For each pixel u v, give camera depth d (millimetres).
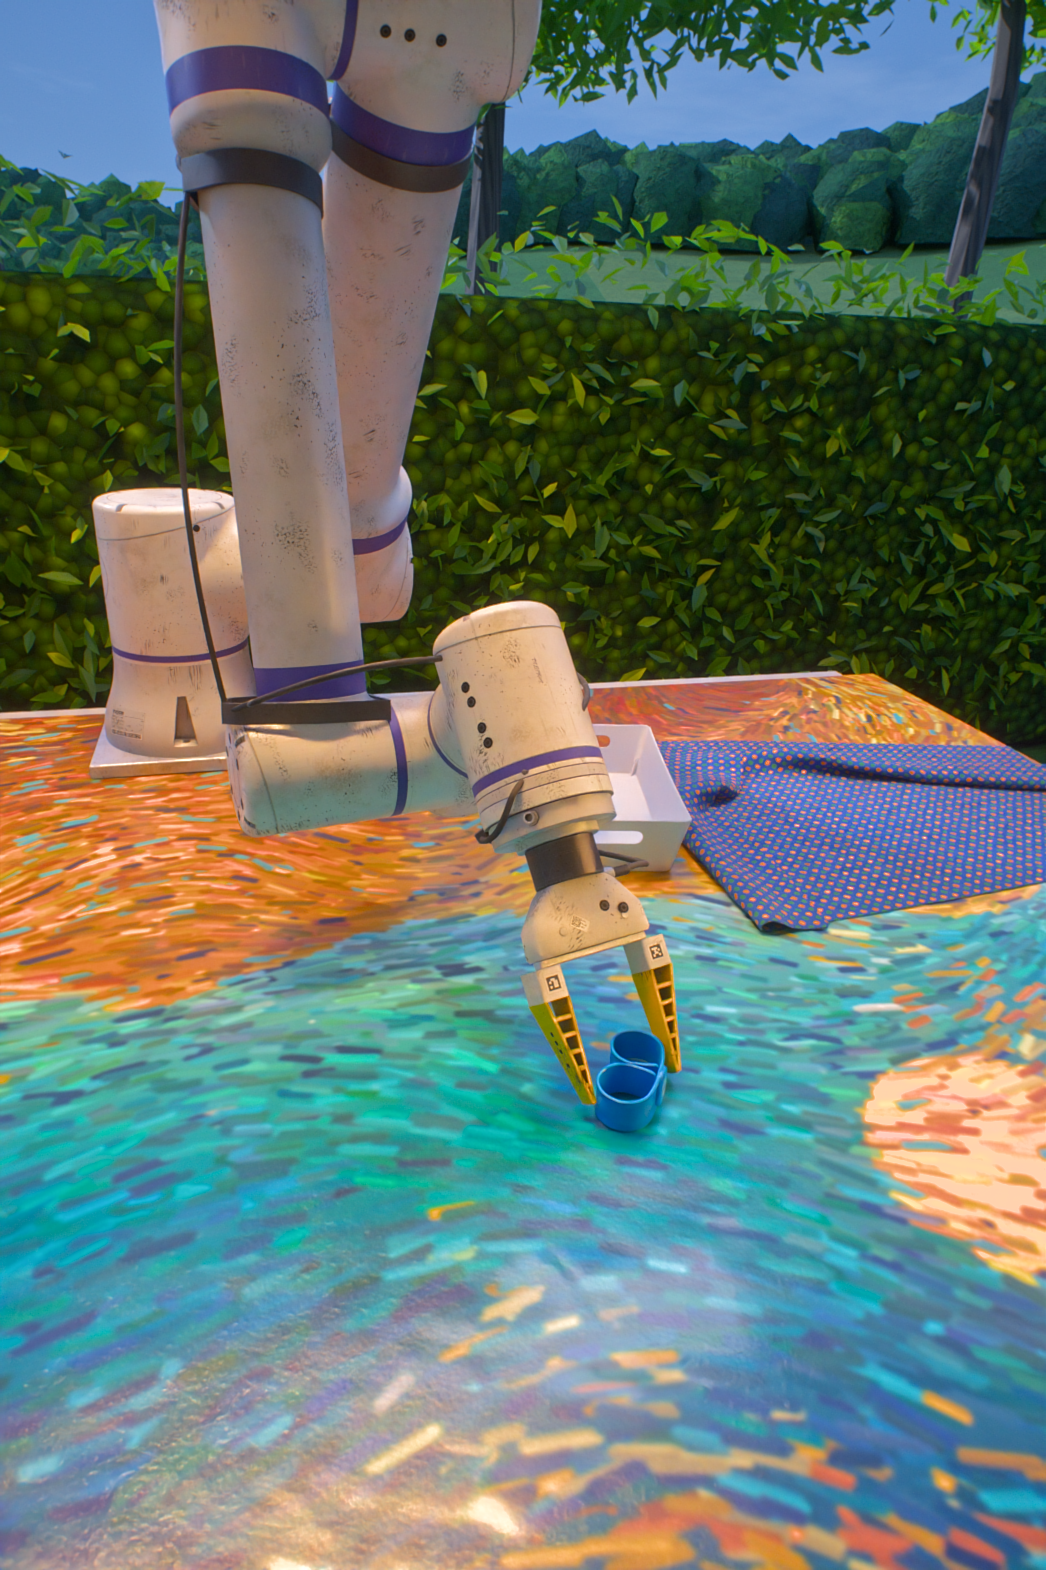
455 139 782
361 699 772
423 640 2889
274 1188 600
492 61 734
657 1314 531
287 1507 437
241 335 692
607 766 1191
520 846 701
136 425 2482
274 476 709
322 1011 758
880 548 3213
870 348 2927
